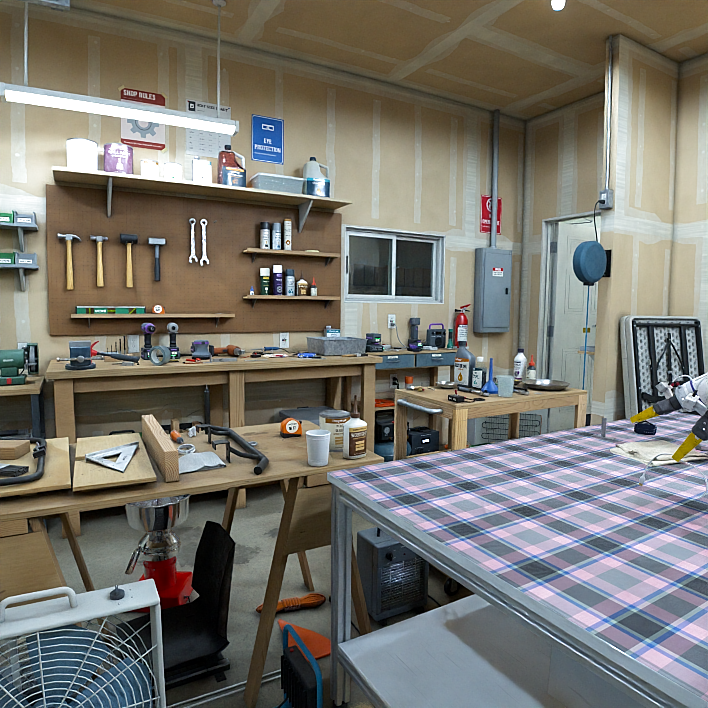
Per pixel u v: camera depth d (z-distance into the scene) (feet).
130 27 10.128
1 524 3.762
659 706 2.170
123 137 10.272
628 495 4.299
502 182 15.381
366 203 13.166
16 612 3.640
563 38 10.670
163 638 5.879
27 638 3.630
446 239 14.525
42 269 9.791
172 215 10.822
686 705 2.036
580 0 9.262
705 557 3.182
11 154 9.354
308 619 6.531
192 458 5.060
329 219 12.619
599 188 13.540
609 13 9.639
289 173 12.085
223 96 11.174
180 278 11.021
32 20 9.287
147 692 4.026
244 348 11.931
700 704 1.987
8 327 9.594
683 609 2.617
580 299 16.020
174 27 10.446
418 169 13.856
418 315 14.276
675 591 2.794
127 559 7.982
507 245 15.696
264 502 10.495
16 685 3.687
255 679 4.977
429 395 7.405
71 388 8.493
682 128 11.539
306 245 12.383
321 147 12.421
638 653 2.277
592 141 13.649
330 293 12.811
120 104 8.748
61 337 10.060
